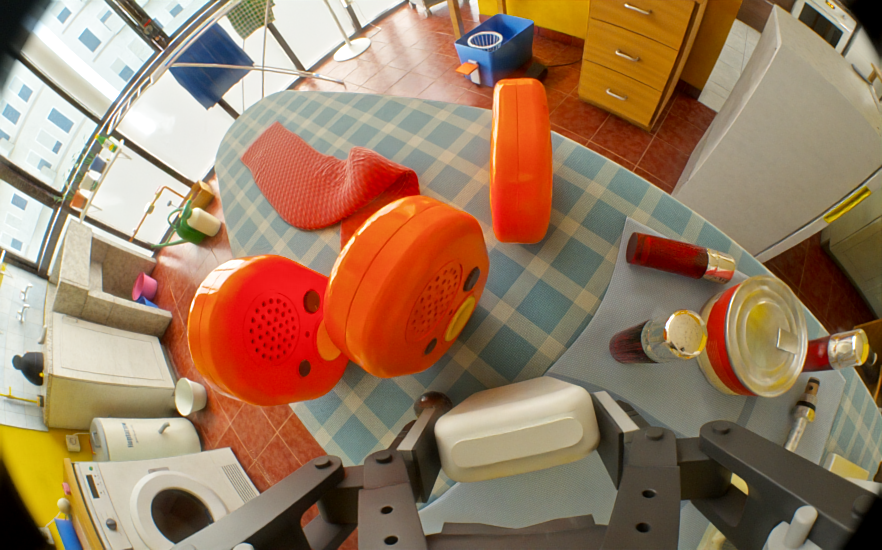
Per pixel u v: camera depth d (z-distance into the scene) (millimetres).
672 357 110
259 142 352
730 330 136
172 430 1048
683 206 204
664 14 624
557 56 1457
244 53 1236
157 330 1451
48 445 416
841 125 233
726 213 765
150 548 384
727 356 133
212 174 1893
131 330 1267
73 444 570
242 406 1205
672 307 184
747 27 1279
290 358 155
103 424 689
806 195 445
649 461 52
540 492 167
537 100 155
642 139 1170
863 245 482
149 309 1363
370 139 302
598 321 193
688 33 629
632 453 57
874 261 438
